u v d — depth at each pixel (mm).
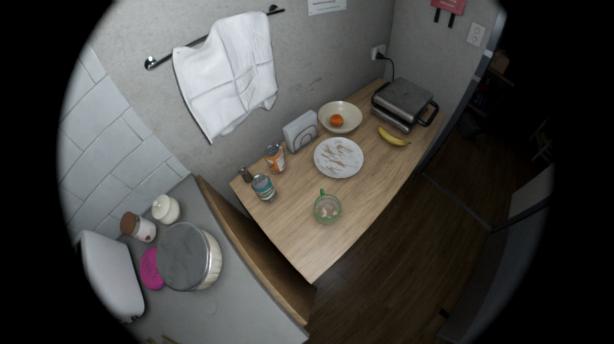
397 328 777
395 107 718
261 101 506
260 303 321
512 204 1052
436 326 712
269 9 391
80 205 257
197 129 486
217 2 297
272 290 365
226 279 355
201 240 345
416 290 913
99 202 314
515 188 1163
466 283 837
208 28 330
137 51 241
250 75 430
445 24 587
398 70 1013
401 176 652
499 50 1127
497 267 645
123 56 222
